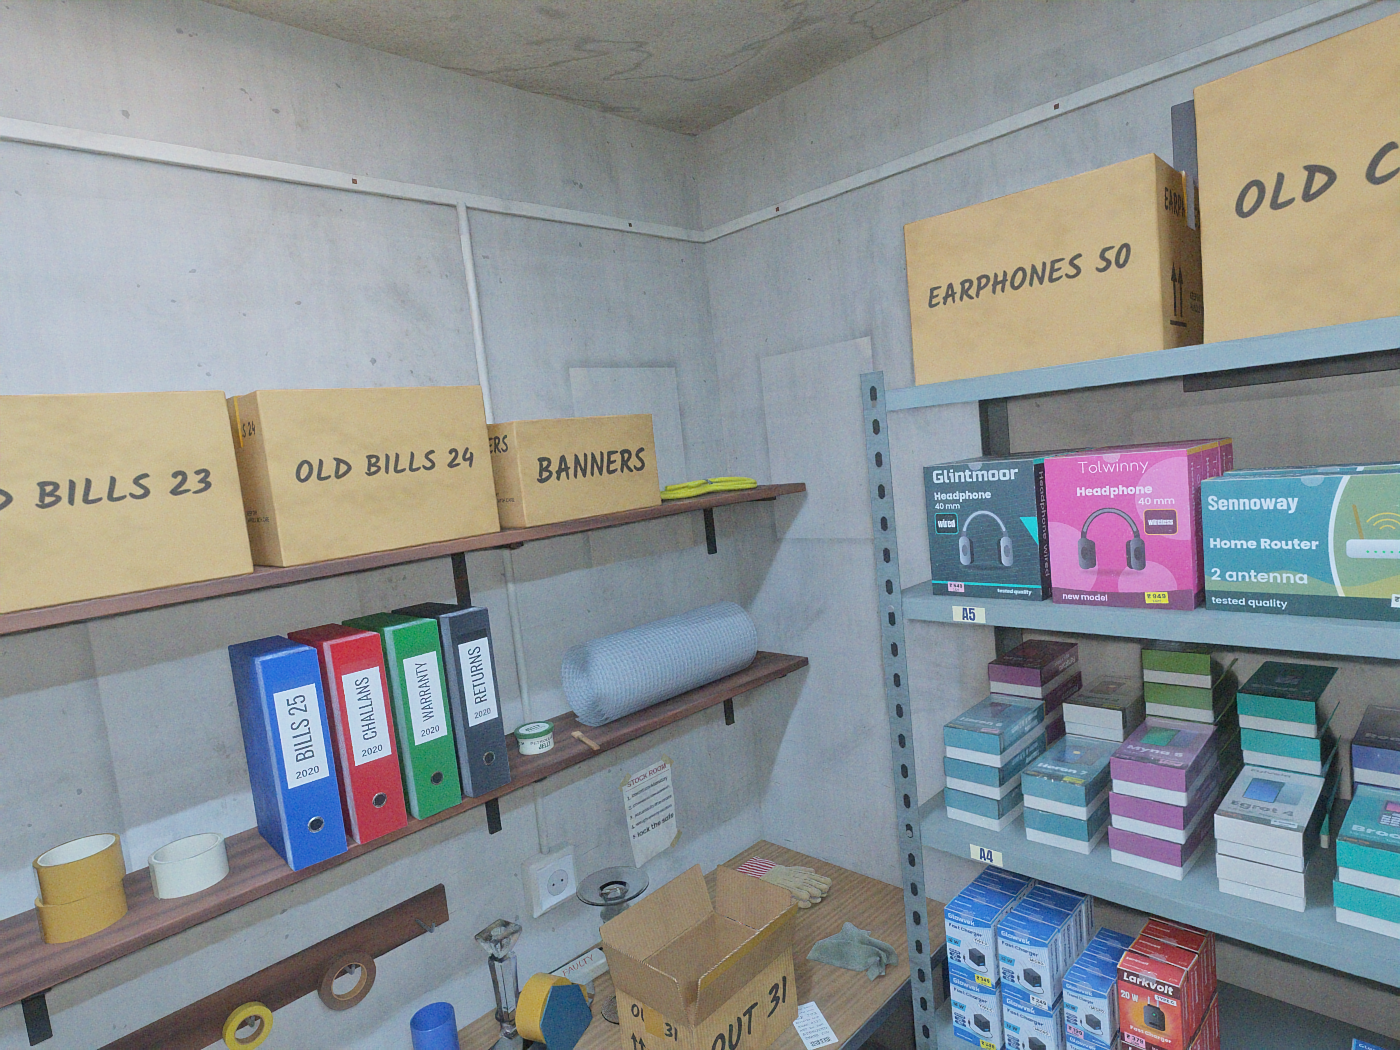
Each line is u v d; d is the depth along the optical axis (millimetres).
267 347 1308
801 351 1853
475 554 1569
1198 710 1197
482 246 1581
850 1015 1465
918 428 1674
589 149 1764
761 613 2058
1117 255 1022
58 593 928
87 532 946
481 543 1289
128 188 1177
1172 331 1036
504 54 1497
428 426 1244
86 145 1131
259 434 1088
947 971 1741
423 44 1434
